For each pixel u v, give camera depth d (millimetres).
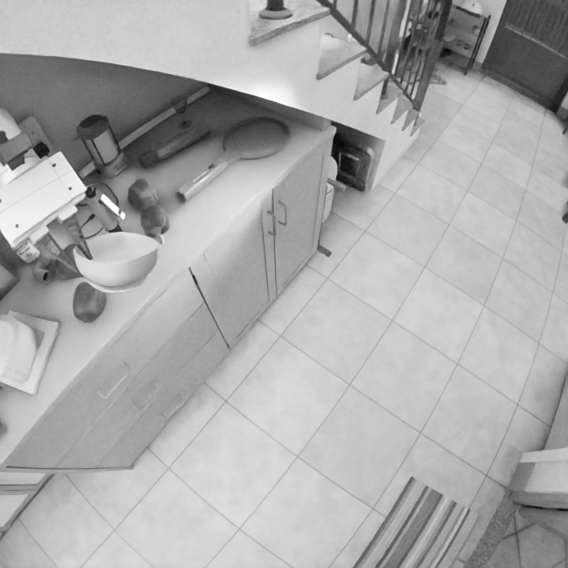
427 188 2067
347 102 1041
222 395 1441
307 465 1298
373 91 1161
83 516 1141
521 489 1110
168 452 1311
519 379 1455
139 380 927
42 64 649
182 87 1106
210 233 840
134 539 1115
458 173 2155
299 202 1199
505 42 2711
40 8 242
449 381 1466
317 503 1220
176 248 818
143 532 1134
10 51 249
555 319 1612
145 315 783
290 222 1238
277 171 951
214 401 1427
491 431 1340
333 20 1994
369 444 1338
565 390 1353
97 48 339
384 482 1257
